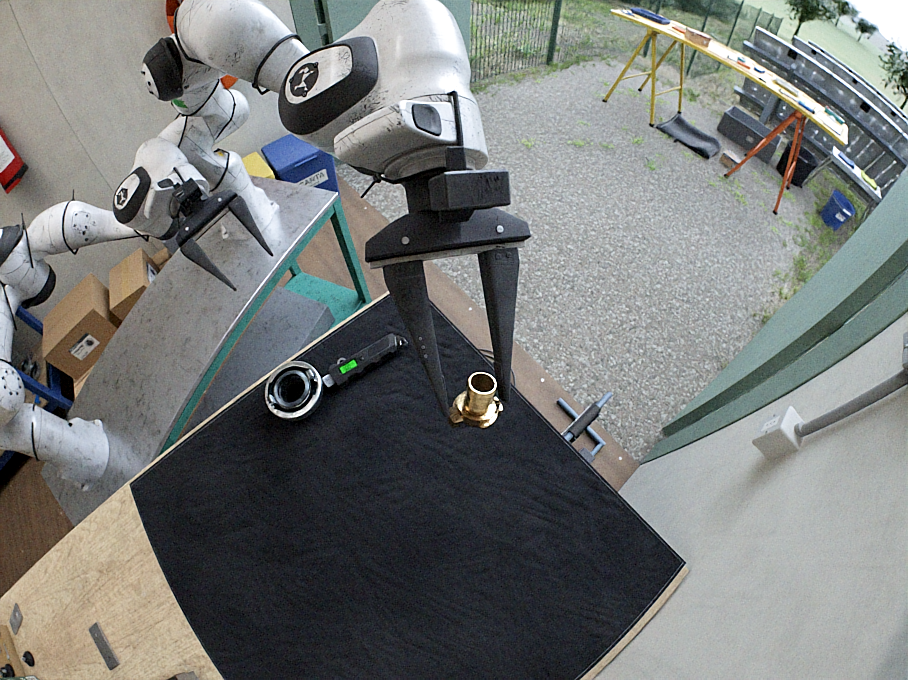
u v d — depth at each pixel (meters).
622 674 0.324
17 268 0.398
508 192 0.215
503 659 0.370
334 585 0.418
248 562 0.423
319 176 1.707
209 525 0.444
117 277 1.279
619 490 1.206
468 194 0.208
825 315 0.568
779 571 0.263
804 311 0.840
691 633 0.302
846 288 0.551
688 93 3.101
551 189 2.030
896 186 0.690
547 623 0.395
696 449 0.864
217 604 0.382
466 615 0.404
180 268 0.867
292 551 0.438
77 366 1.182
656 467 1.058
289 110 0.259
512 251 0.297
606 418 1.357
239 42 0.296
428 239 0.271
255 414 0.541
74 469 0.497
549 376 1.444
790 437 0.422
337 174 2.095
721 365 1.459
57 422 0.470
